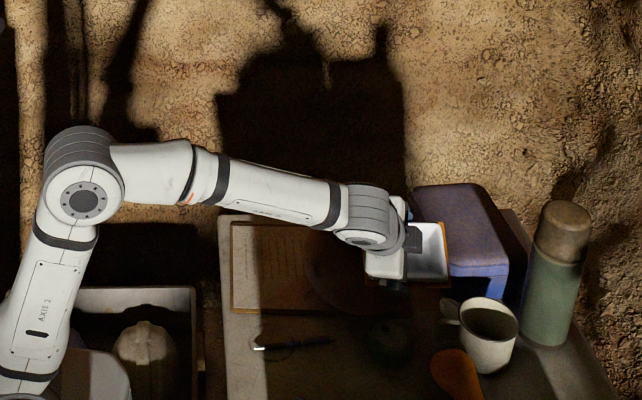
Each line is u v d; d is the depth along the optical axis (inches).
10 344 39.54
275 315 53.89
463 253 52.85
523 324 50.13
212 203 37.33
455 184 59.21
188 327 83.49
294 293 55.29
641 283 71.45
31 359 39.95
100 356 52.80
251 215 63.12
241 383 49.29
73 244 37.17
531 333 49.67
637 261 72.65
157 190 36.39
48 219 36.69
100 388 50.56
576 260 46.19
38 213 37.34
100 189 35.22
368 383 48.61
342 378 49.07
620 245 75.09
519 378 48.14
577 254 46.05
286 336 52.25
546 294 47.81
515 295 53.66
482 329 50.93
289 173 38.16
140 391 73.74
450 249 53.27
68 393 50.41
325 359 50.41
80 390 50.54
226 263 58.60
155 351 75.83
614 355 71.16
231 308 54.58
